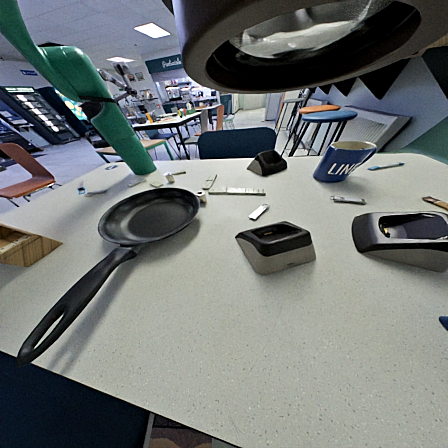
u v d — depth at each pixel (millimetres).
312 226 242
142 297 181
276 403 111
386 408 104
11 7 179
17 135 4019
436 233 159
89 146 4372
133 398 120
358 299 156
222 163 502
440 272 167
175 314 163
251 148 666
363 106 1163
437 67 532
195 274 198
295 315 151
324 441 97
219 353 135
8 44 3613
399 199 271
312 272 184
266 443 98
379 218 205
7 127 3928
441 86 572
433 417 100
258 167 398
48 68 251
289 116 3117
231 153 701
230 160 516
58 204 393
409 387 110
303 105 2491
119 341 150
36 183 1272
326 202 286
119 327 159
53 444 247
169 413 112
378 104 1019
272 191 335
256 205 301
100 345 149
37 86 4859
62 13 2762
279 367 124
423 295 153
